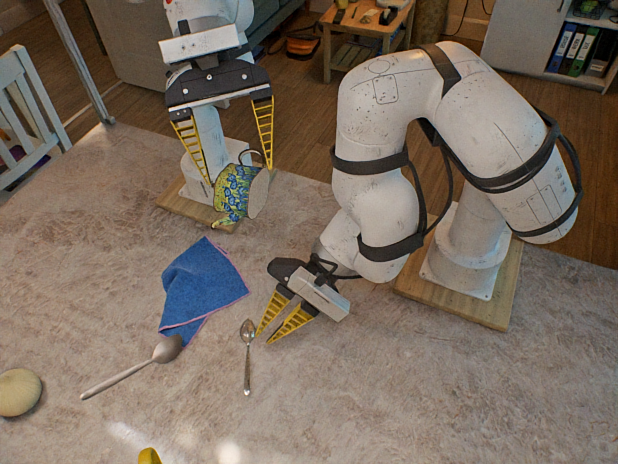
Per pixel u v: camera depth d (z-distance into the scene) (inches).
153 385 27.05
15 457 24.52
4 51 130.63
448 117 16.16
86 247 34.59
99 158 41.77
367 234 20.22
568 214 18.80
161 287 31.80
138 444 24.80
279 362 27.70
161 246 34.31
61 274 32.95
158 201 36.71
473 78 15.84
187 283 30.65
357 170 18.80
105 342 29.10
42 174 40.66
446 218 30.23
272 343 28.57
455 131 15.90
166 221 36.02
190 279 30.80
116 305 30.96
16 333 29.80
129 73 110.11
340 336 28.67
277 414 25.60
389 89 16.39
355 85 16.69
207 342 28.81
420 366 27.10
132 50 103.59
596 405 24.97
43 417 25.98
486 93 15.23
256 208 21.47
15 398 24.72
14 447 24.88
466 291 29.48
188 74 21.16
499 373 26.55
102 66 120.83
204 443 24.71
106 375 27.59
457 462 23.46
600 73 101.55
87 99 110.11
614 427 24.13
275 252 33.42
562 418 24.62
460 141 15.77
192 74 21.16
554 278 30.76
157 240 34.73
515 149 14.77
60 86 115.05
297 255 33.14
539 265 31.54
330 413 25.51
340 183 20.38
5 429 25.57
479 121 14.99
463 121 15.50
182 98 21.18
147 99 108.62
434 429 24.64
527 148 14.84
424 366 27.08
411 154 90.55
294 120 99.95
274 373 27.24
